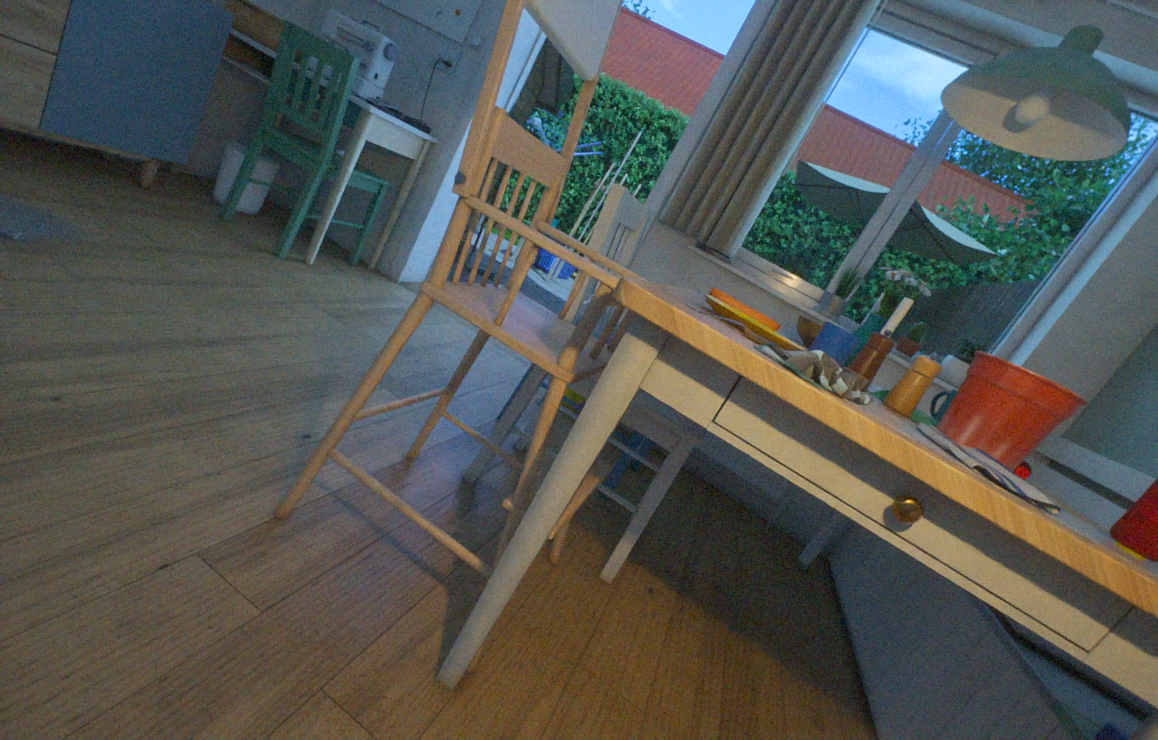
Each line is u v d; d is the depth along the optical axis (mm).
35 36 1757
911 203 2286
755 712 1260
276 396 1446
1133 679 641
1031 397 851
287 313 1925
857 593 1917
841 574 2128
